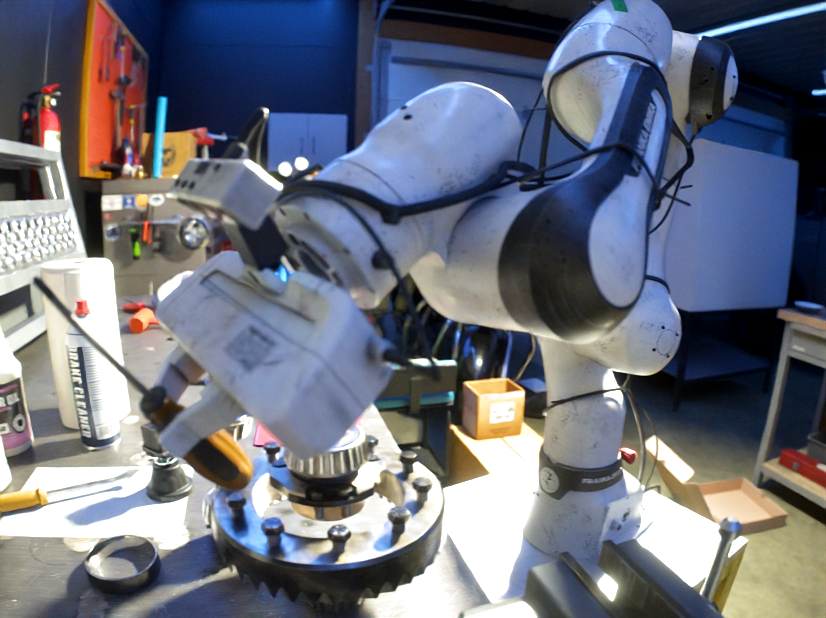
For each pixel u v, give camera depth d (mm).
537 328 312
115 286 2238
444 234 356
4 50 1223
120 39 2312
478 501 826
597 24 435
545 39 4656
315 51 4082
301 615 437
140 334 1377
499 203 339
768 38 4209
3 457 566
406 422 3032
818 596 1392
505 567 658
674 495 2069
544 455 699
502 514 788
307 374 223
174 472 613
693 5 3853
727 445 2665
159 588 445
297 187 298
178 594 441
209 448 285
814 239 3747
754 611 1394
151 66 3380
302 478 419
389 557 368
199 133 2876
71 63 1829
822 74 4849
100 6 2025
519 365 4149
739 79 5488
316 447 231
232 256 350
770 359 3404
